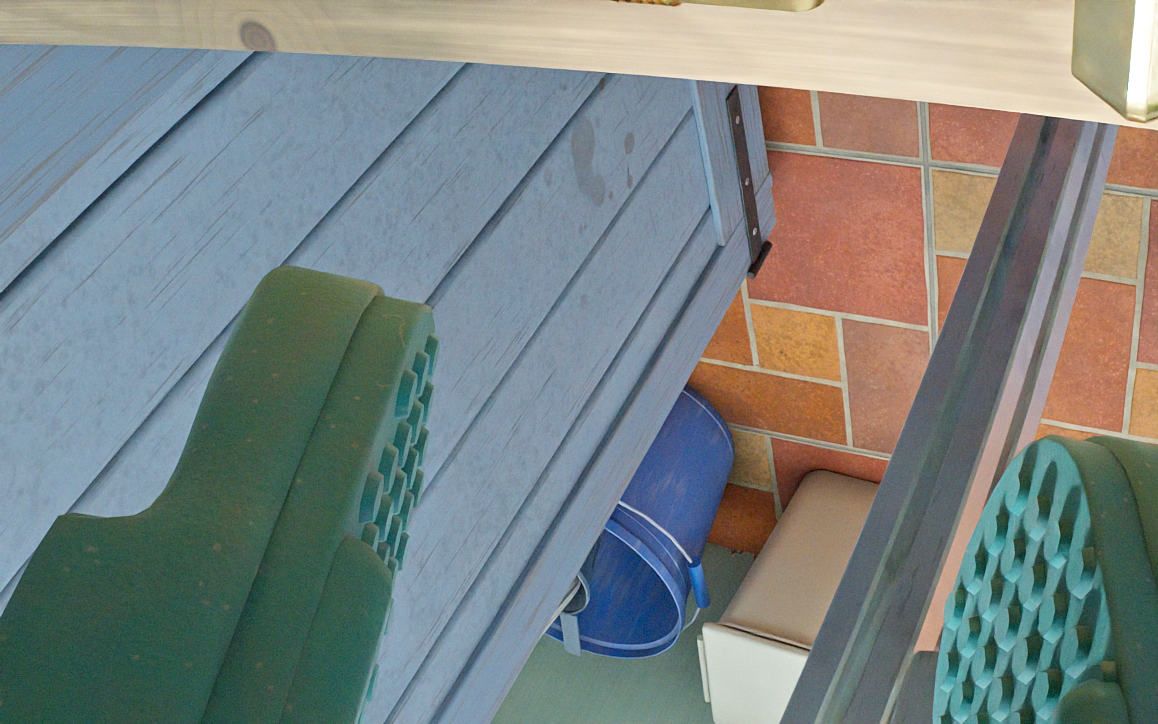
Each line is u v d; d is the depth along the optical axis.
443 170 0.825
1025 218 0.612
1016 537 0.086
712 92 1.159
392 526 0.084
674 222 1.149
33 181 0.534
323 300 0.077
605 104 1.000
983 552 0.093
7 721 0.052
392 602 0.090
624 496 1.548
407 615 0.868
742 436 1.723
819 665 0.453
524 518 0.989
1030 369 0.554
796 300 1.515
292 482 0.067
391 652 0.857
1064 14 0.196
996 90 0.211
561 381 1.010
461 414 0.888
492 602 0.966
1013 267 0.575
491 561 0.959
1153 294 1.278
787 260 1.480
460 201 0.847
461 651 0.936
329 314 0.076
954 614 0.094
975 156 1.271
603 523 1.098
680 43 0.234
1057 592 0.077
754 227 1.294
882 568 0.476
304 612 0.061
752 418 1.690
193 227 0.637
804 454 1.691
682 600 1.558
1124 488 0.077
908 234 1.376
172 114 0.612
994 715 0.081
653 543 1.536
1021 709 0.078
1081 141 0.631
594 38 0.242
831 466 1.684
